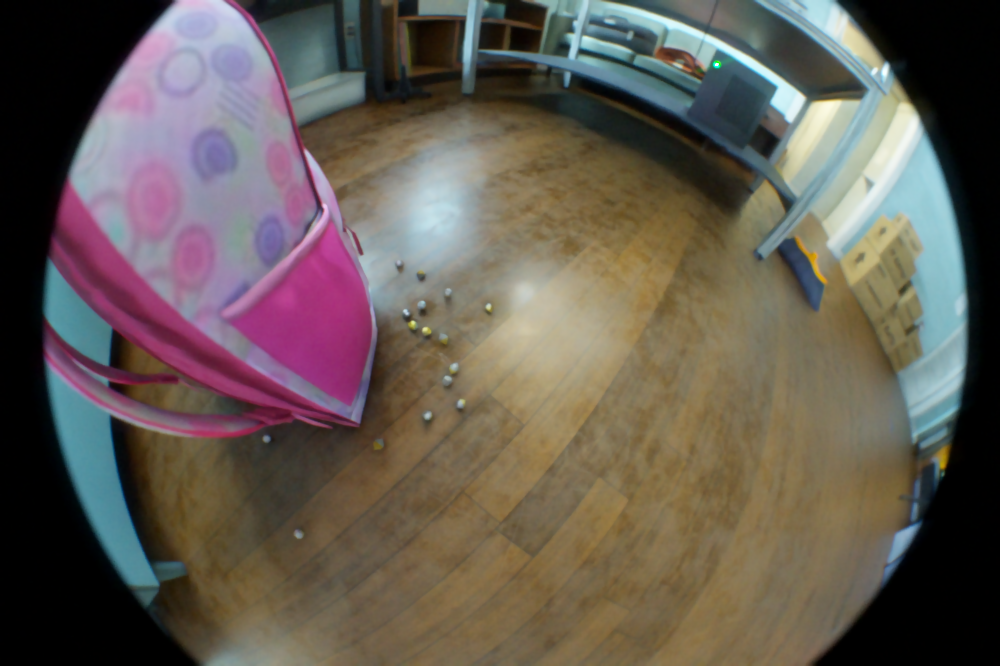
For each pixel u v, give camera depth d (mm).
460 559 217
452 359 336
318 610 141
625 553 230
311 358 148
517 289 405
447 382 307
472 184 539
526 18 1111
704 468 291
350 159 571
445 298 381
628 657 137
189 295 60
